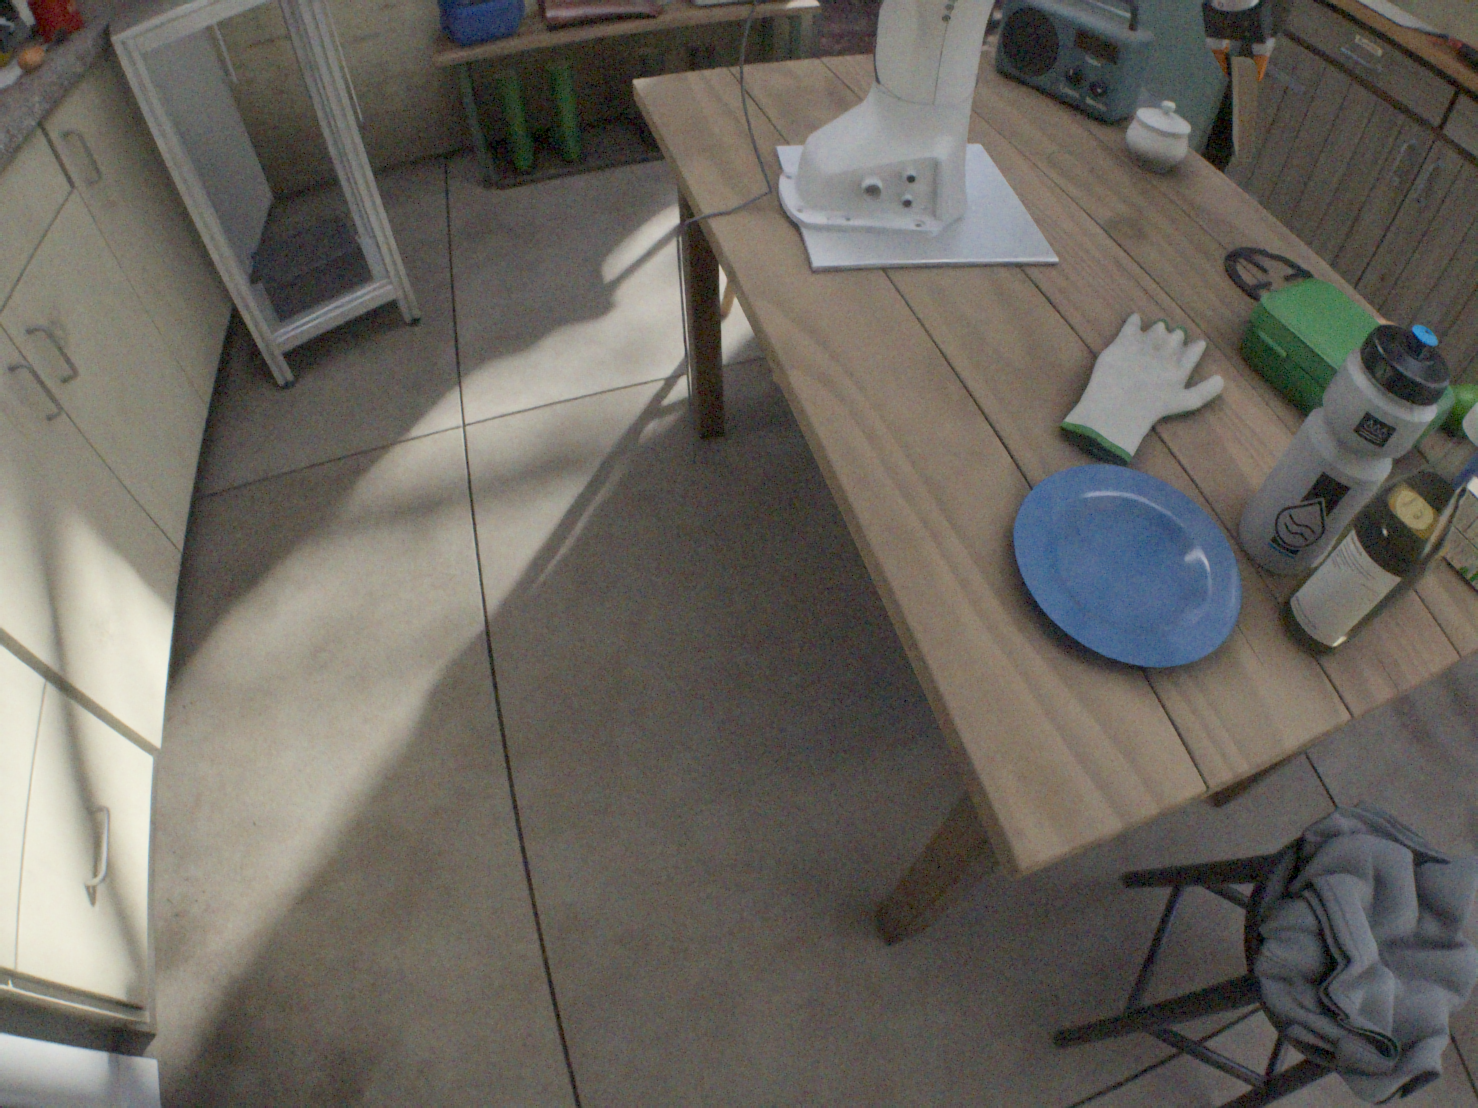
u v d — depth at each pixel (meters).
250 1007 1.030
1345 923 0.610
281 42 2.011
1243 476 0.658
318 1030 1.020
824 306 0.784
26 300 0.979
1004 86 1.132
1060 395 0.713
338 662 1.384
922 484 0.650
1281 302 0.694
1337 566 0.497
